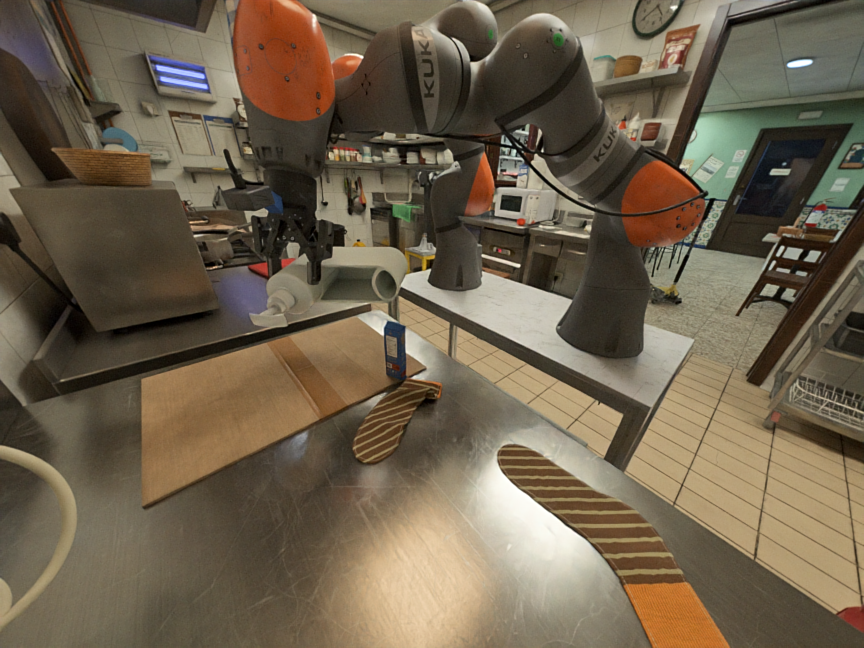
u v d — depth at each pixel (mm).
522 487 362
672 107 1909
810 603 273
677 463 1397
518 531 319
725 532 1125
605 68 1969
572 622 255
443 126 506
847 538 1123
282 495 344
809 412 1483
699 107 1871
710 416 1692
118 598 257
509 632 248
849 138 4572
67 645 231
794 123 4920
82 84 2115
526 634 247
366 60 444
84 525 307
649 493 364
